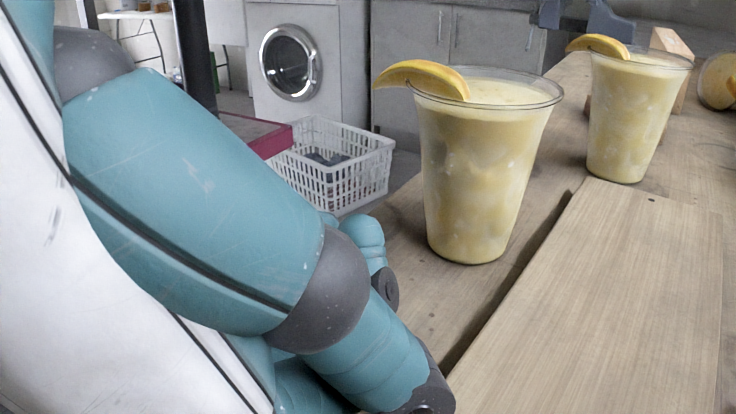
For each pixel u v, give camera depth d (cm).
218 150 5.8
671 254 29.0
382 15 238.8
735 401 20.6
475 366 21.7
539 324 24.0
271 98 284.3
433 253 33.2
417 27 230.9
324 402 9.0
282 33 251.3
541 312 24.8
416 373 8.3
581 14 231.7
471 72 225.5
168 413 5.7
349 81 257.3
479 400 20.0
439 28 220.3
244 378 6.7
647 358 21.4
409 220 37.1
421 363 8.4
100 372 5.1
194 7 59.3
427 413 8.7
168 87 5.8
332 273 6.9
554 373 21.1
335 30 236.7
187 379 5.8
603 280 27.0
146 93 5.3
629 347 22.2
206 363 6.1
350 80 257.8
